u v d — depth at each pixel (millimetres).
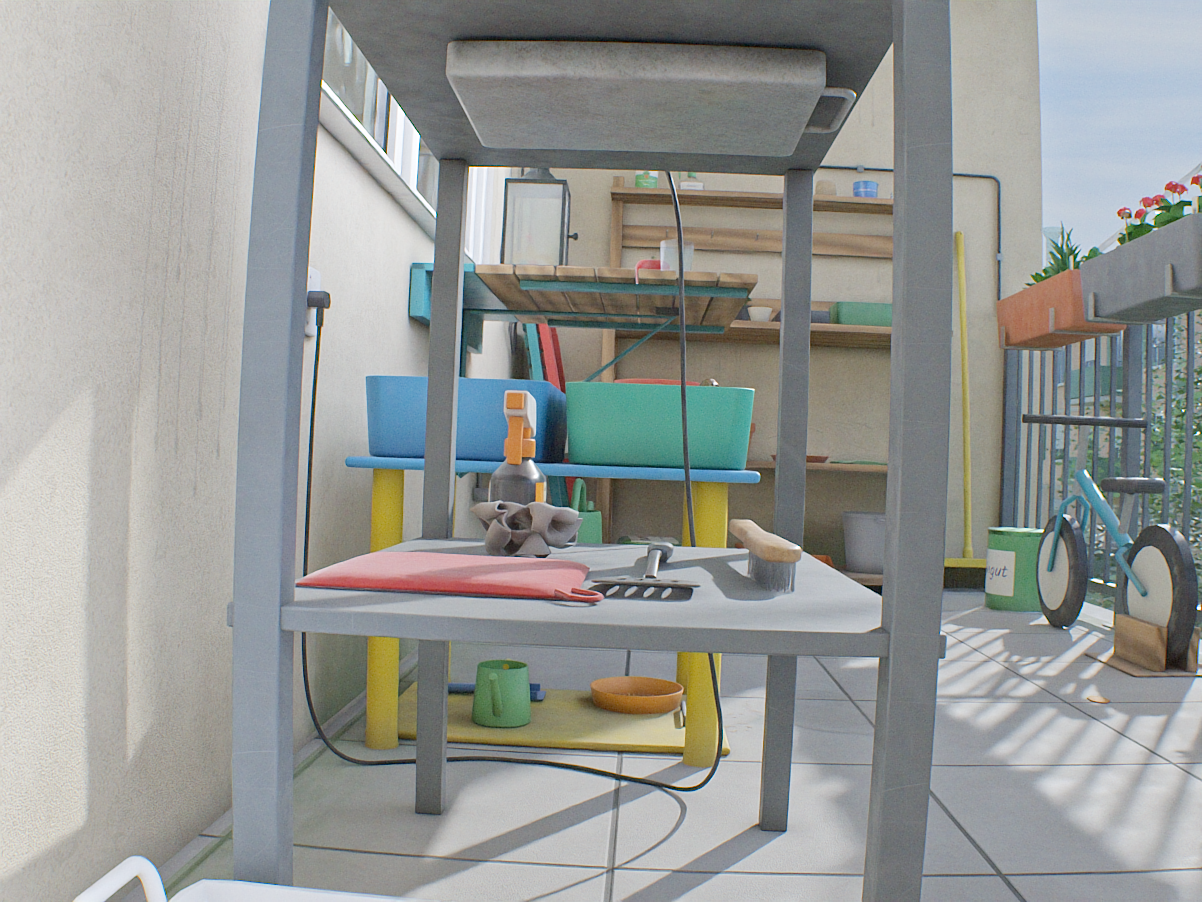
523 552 912
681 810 1193
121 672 861
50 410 740
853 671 2053
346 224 1495
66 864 761
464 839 1070
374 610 610
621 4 728
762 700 1780
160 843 932
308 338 1351
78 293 772
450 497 1151
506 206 1967
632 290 1956
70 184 748
